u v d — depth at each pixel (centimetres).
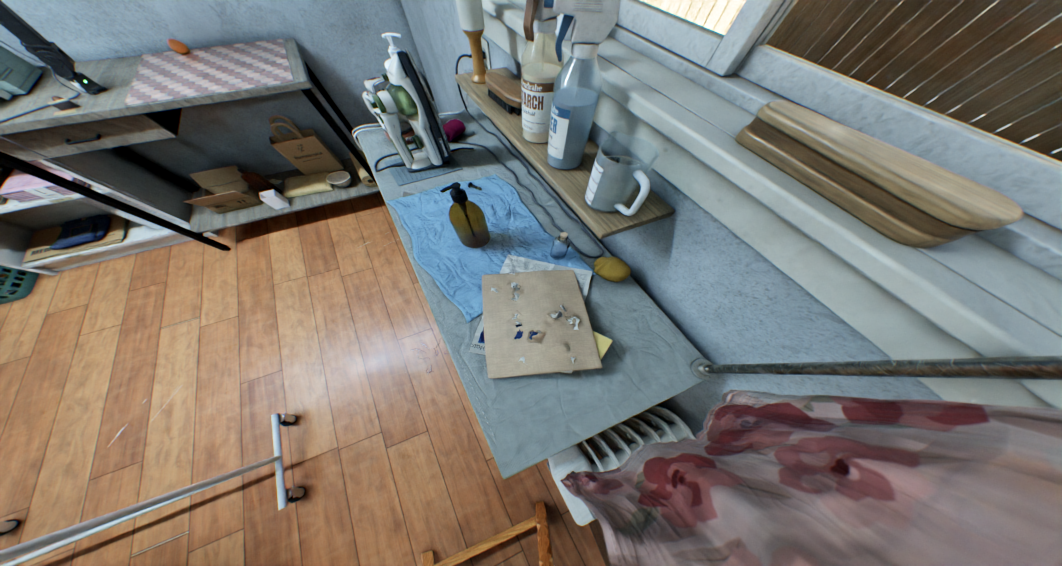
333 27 124.9
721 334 46.1
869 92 25.4
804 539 10.3
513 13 48.8
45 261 142.4
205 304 143.2
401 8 127.6
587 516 55.6
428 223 64.5
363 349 132.0
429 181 72.7
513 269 57.6
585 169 46.0
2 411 115.6
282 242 165.5
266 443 111.1
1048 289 19.7
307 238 167.5
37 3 92.9
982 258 21.1
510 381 46.3
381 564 93.3
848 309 26.9
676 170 36.6
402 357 130.3
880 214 21.7
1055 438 10.4
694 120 30.9
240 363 127.6
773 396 22.2
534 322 47.9
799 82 29.1
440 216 65.8
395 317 141.0
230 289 148.1
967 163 22.6
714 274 41.1
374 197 187.3
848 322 27.4
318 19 120.8
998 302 19.1
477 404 44.3
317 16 119.9
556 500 103.1
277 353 130.3
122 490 102.5
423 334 136.5
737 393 25.2
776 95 31.4
